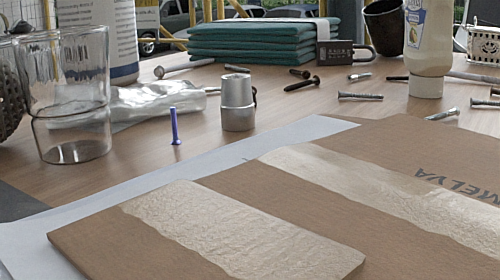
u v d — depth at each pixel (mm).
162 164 333
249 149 336
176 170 305
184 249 197
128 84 623
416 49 471
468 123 391
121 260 190
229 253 192
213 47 750
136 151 362
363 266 183
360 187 249
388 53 735
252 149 336
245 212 227
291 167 285
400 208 223
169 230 213
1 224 225
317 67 676
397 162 287
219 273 178
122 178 310
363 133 346
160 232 212
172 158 344
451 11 440
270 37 697
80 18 559
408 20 483
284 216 229
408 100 476
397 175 264
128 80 612
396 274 175
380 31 715
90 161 344
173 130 372
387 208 226
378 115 426
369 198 237
